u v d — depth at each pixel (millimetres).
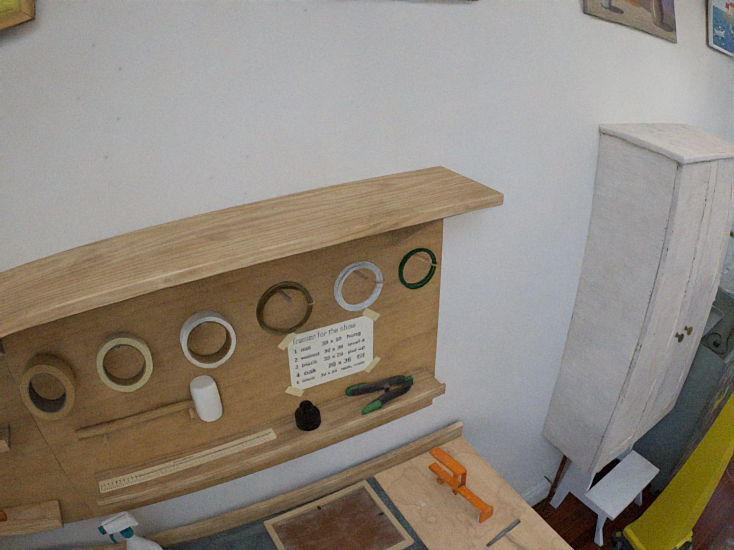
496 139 1077
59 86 619
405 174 985
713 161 1116
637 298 1273
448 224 1120
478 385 1453
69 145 675
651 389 1535
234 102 783
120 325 836
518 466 1862
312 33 786
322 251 975
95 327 813
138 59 670
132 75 678
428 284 1146
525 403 1645
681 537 1544
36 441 831
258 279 935
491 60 976
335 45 816
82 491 937
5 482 817
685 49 1307
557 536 1104
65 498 920
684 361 1646
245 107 796
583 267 1443
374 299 1053
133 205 776
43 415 727
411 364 1240
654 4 1109
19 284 645
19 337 738
